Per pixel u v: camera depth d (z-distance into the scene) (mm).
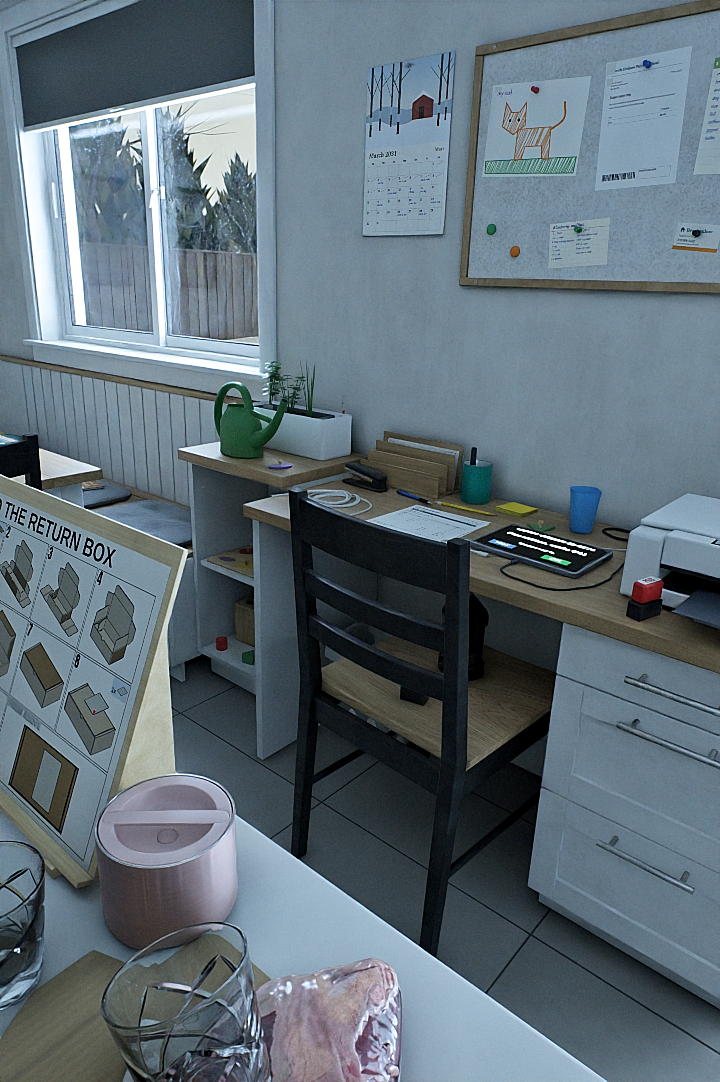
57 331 3353
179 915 605
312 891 689
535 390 1784
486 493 1861
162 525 2469
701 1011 1380
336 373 2195
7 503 869
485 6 1646
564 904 1473
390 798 1927
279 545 1906
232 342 2690
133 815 640
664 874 1267
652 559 1270
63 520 792
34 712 773
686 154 1447
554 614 1300
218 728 2203
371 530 1269
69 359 3167
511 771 2050
